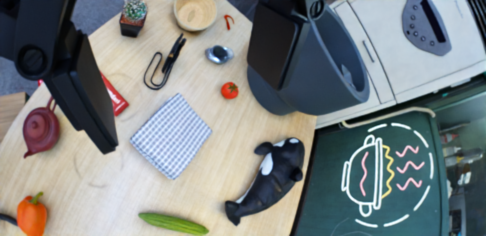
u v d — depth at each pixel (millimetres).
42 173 252
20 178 206
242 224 540
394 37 680
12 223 145
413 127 1047
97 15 1020
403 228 742
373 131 1331
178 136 436
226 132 603
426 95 1060
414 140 994
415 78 678
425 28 554
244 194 578
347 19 799
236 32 763
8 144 199
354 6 746
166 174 433
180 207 447
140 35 497
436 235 557
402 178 933
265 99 696
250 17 2115
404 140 1062
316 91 507
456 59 498
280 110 721
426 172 814
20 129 231
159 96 497
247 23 828
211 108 593
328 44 728
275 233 604
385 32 700
